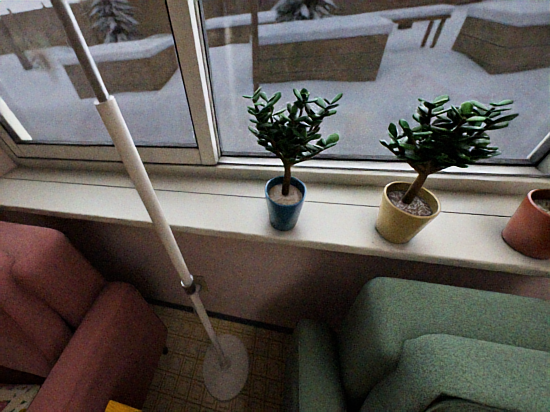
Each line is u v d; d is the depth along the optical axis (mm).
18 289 531
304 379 521
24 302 546
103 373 636
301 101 347
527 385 252
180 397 996
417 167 354
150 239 837
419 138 347
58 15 202
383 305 375
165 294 1181
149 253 914
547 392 246
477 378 260
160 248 865
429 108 306
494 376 260
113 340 670
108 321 674
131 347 754
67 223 908
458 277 592
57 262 600
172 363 1092
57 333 634
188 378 1042
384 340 347
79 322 696
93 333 645
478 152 308
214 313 1189
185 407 969
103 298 719
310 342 569
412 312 356
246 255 758
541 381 254
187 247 813
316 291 806
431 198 397
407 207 399
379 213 435
